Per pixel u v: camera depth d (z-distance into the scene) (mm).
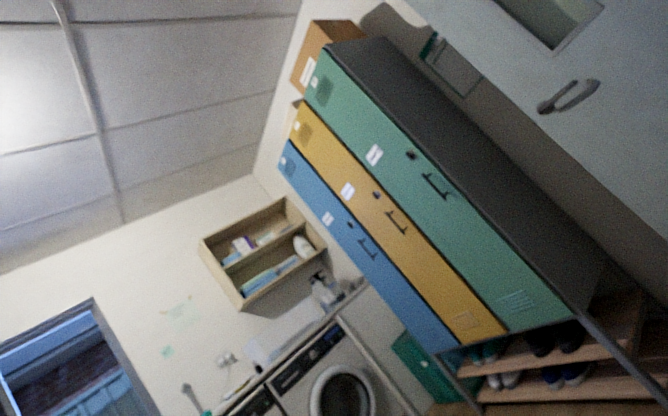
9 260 2126
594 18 1043
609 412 1236
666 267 1292
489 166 1401
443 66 1553
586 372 1355
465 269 1373
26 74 1357
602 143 1159
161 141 2153
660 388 1075
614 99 1089
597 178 1213
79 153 1812
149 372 2196
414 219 1457
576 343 1286
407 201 1442
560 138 1241
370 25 1739
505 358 1603
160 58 1676
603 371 1327
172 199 2791
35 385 3968
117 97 1692
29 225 1996
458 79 1529
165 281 2527
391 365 2216
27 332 2109
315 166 1799
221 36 1812
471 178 1302
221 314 2555
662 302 1351
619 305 1336
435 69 1586
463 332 1535
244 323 2585
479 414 1733
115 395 3303
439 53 1540
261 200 3248
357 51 1493
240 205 3129
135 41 1527
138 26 1480
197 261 2700
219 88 2119
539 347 1391
